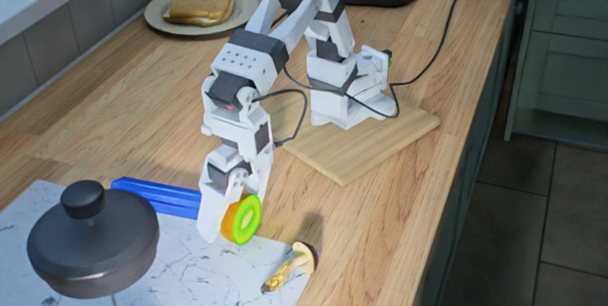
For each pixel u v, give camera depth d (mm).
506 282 1866
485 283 1865
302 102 931
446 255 1580
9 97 936
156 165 842
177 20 1138
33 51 962
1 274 697
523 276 1882
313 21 774
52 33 992
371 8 1190
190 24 1144
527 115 2376
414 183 803
